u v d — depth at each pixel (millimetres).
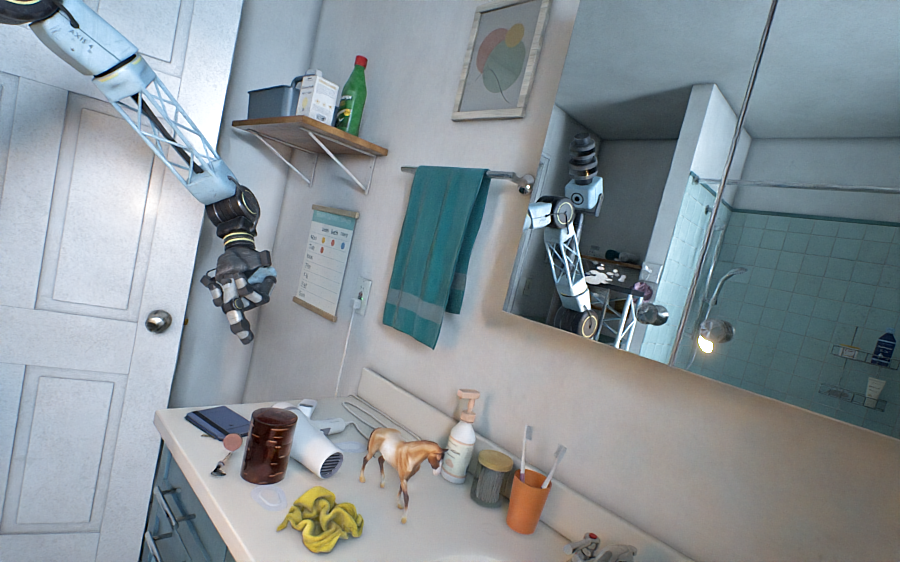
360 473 938
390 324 1237
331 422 1088
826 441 667
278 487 849
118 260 1339
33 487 1358
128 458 1436
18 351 1287
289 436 861
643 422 845
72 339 1329
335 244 1609
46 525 1392
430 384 1232
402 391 1276
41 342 1303
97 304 1339
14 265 1251
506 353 1072
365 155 1548
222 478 837
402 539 785
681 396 806
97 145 1276
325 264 1641
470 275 1173
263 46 1754
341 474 946
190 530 895
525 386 1027
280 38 1789
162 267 1381
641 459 841
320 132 1340
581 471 918
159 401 1441
